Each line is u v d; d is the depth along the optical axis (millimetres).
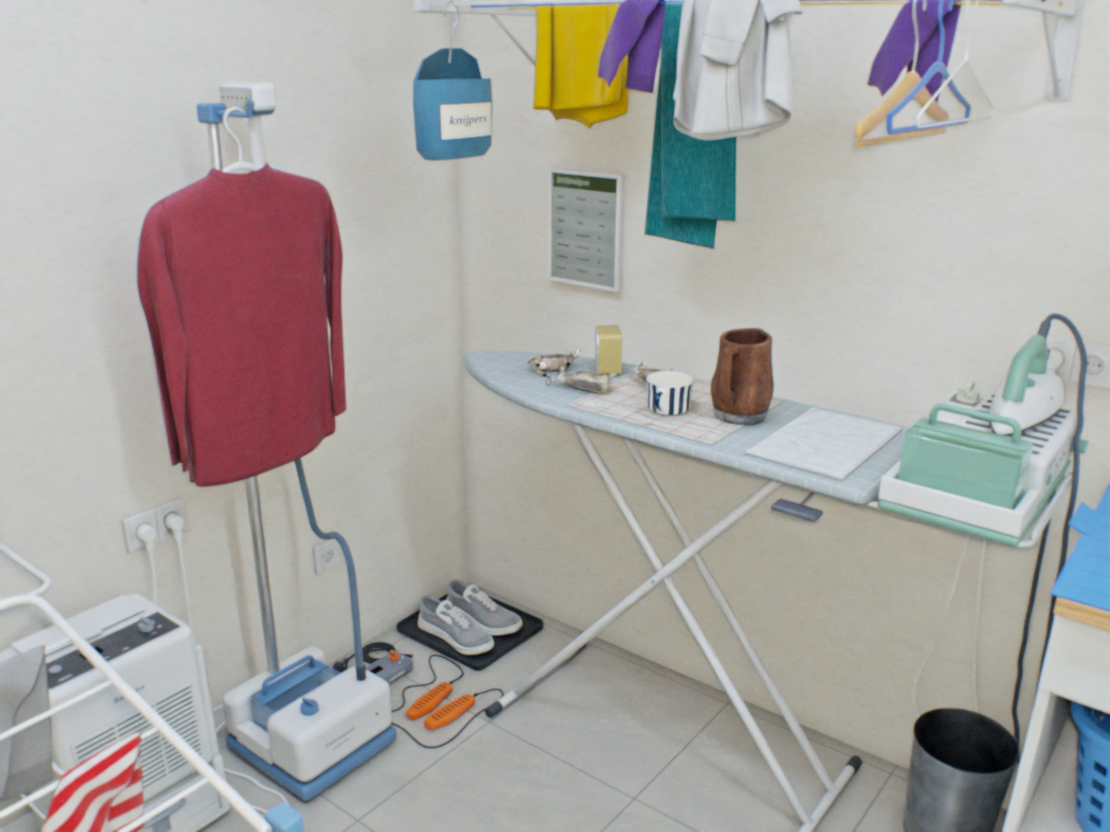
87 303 1943
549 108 2230
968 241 1911
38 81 1765
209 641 2381
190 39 1986
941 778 1984
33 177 1800
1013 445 1570
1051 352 1841
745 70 1784
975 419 1770
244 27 2078
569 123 2423
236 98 1970
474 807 2218
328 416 2261
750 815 2196
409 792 2261
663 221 2177
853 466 1807
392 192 2528
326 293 2189
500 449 2901
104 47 1848
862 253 2054
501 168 2599
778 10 1689
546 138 2480
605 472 2218
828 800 2204
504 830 2152
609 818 2188
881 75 1770
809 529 2323
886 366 2091
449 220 2719
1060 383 1784
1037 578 1994
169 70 1966
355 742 2299
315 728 2193
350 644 2788
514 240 2641
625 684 2658
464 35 2549
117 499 2096
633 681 2671
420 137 2052
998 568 2058
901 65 1730
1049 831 1611
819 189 2073
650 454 2558
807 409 2104
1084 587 1396
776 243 2170
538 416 2768
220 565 2358
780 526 2371
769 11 1705
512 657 2774
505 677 2685
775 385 2272
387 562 2835
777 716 2528
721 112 1807
